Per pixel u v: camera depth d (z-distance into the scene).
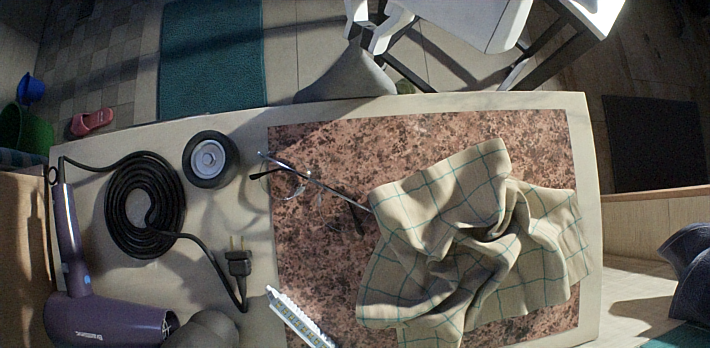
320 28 1.277
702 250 0.334
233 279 0.385
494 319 0.374
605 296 0.535
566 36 1.272
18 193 0.338
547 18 1.278
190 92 1.258
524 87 0.646
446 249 0.348
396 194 0.377
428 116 0.395
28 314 0.318
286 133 0.395
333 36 1.274
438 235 0.365
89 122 1.238
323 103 0.398
